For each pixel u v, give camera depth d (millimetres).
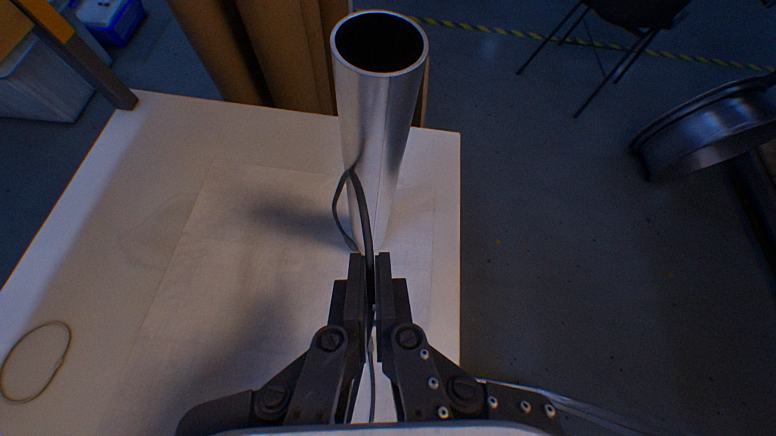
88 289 302
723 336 1209
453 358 297
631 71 1843
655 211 1435
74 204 338
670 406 1093
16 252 1172
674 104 1747
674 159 1246
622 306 1234
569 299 1232
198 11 391
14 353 276
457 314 315
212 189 355
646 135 1353
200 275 313
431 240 346
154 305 299
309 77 501
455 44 1844
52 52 1294
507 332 1164
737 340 1206
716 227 1419
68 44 308
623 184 1488
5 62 1124
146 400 266
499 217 1369
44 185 1294
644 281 1285
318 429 66
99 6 1601
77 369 273
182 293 305
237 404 83
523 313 1197
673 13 1209
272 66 450
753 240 1403
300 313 304
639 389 1110
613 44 1942
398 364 85
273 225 341
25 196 1269
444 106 1628
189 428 78
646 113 1702
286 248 331
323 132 401
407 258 336
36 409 260
